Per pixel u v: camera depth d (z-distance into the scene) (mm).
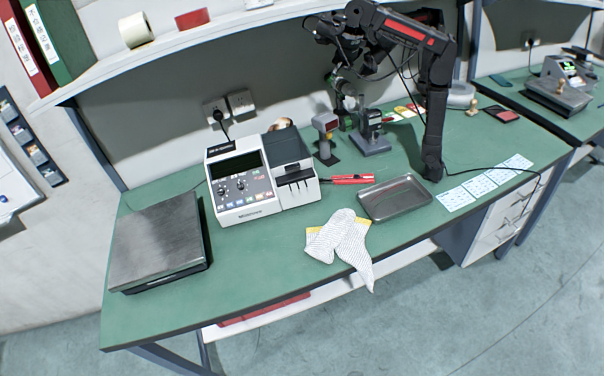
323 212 831
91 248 1274
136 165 1076
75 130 910
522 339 1031
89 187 1075
